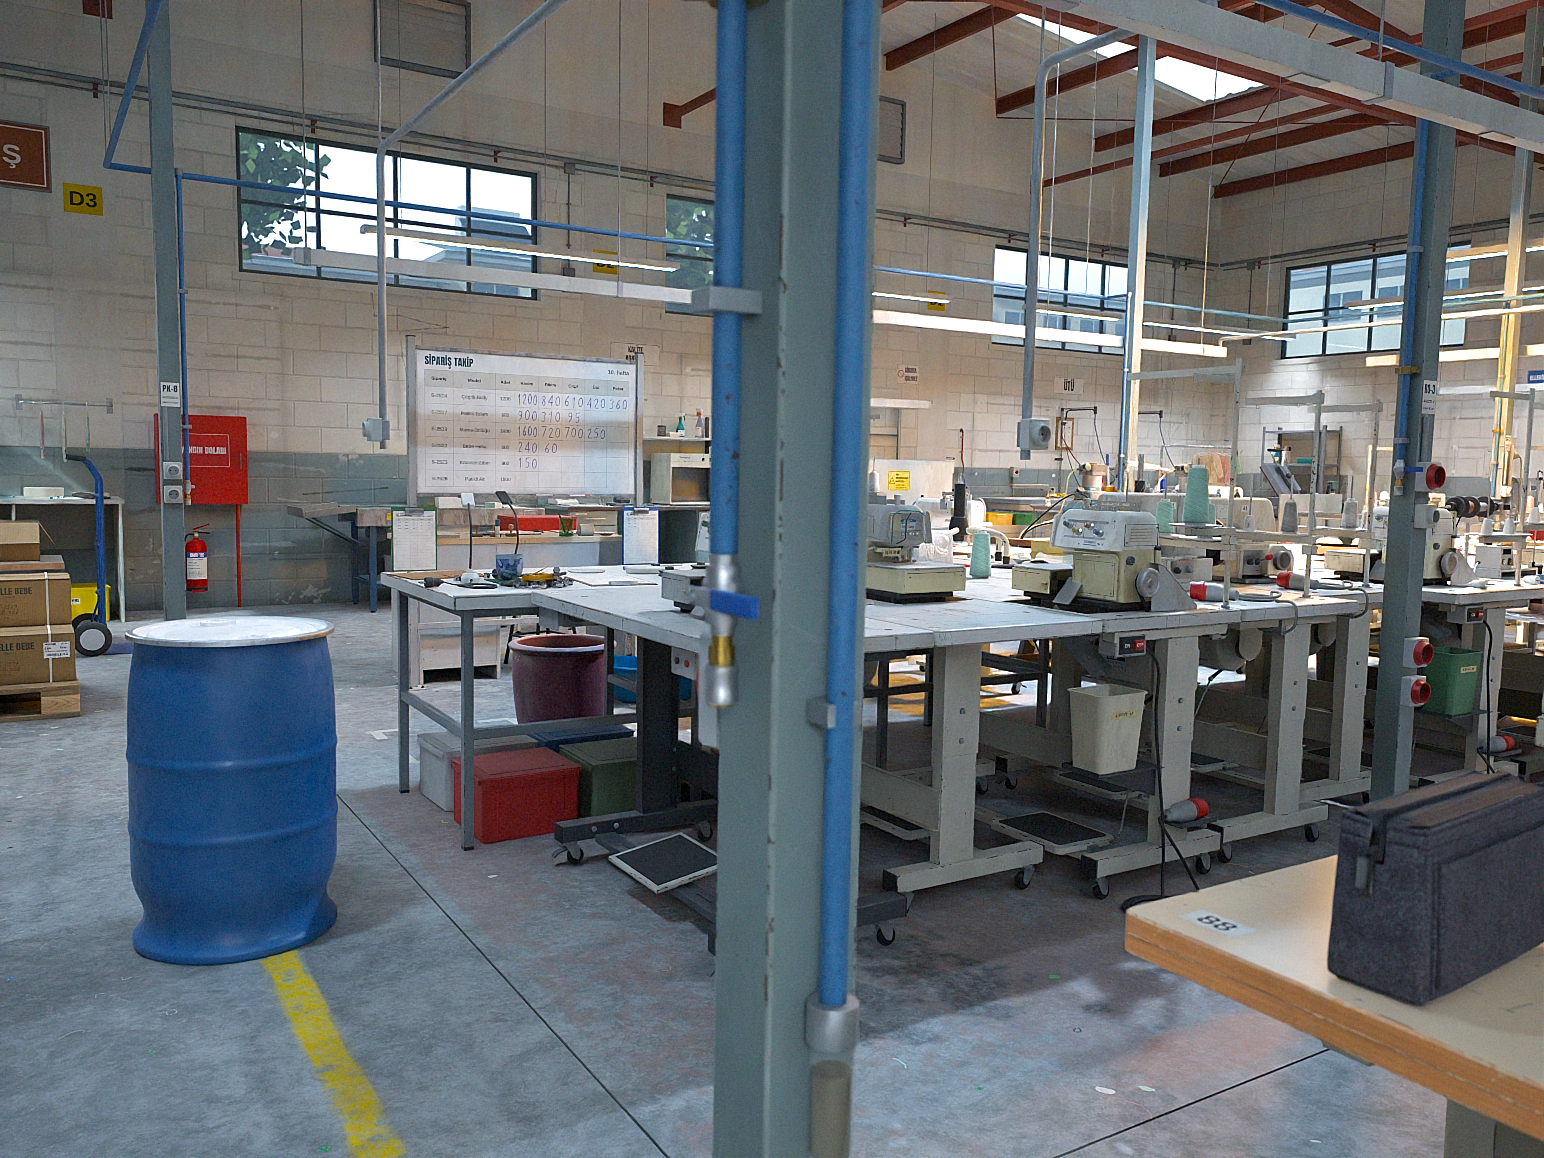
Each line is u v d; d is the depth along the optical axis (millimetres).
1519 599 4296
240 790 2752
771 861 857
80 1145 2046
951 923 3107
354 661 6907
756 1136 884
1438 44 3553
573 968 2785
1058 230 13513
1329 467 13810
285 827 2822
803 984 881
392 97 9577
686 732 5250
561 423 6449
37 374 8479
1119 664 3546
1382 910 948
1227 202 14859
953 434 12969
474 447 6207
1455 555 4339
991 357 13160
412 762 4639
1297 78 2542
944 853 3182
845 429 818
